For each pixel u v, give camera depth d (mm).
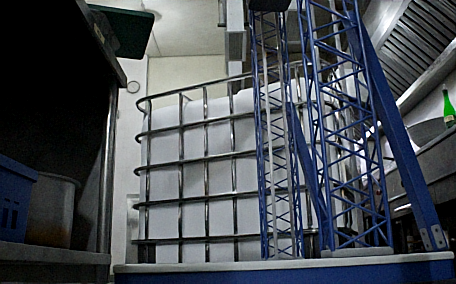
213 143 2224
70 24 1139
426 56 3438
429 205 755
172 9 5341
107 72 1430
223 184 2131
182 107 2361
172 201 2196
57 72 1415
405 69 3786
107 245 1277
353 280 672
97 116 1443
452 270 701
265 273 657
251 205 2033
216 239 2030
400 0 3232
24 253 741
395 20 3404
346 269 676
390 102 813
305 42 855
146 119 2497
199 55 6538
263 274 656
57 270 1283
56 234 1025
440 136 2119
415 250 3295
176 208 2214
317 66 866
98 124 1434
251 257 1962
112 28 1371
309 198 1897
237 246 1988
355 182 796
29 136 1425
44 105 1461
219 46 6287
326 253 714
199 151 2248
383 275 680
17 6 1045
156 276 634
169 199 2212
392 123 799
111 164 1359
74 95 1470
